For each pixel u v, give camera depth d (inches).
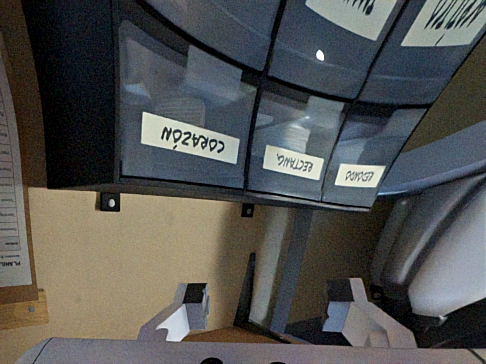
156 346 4.64
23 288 13.84
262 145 13.45
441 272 17.81
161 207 16.98
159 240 17.76
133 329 19.33
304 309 29.51
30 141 12.40
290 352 3.98
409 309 39.14
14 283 13.52
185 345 4.52
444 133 29.28
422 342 26.60
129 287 17.93
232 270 22.01
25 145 12.36
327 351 3.86
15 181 11.86
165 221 17.48
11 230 12.57
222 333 22.71
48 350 5.16
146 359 4.51
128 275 17.57
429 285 18.21
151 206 16.64
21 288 13.79
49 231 14.36
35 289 14.15
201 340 21.32
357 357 3.68
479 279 17.35
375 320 4.31
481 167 17.80
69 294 16.13
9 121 10.95
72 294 16.22
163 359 4.43
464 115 29.37
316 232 25.68
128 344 4.83
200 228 19.00
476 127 15.71
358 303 4.62
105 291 17.19
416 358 3.48
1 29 11.18
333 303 4.81
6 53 10.50
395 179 17.13
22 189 12.12
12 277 13.37
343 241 28.62
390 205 30.68
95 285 16.72
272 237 22.90
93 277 16.47
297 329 28.38
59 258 15.11
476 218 17.07
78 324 17.11
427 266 18.35
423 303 18.77
